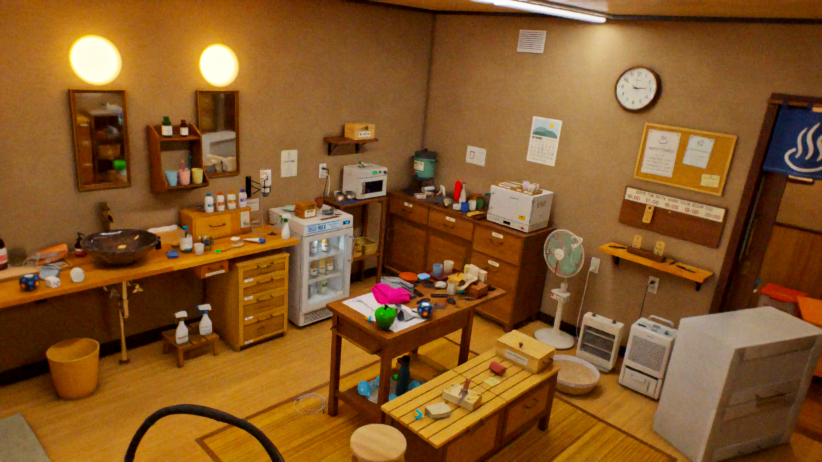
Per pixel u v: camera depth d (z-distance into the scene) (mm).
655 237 4091
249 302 3963
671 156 3911
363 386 3298
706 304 3926
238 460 3029
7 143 3160
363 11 4589
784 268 4950
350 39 4576
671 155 3909
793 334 3263
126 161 3611
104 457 2978
